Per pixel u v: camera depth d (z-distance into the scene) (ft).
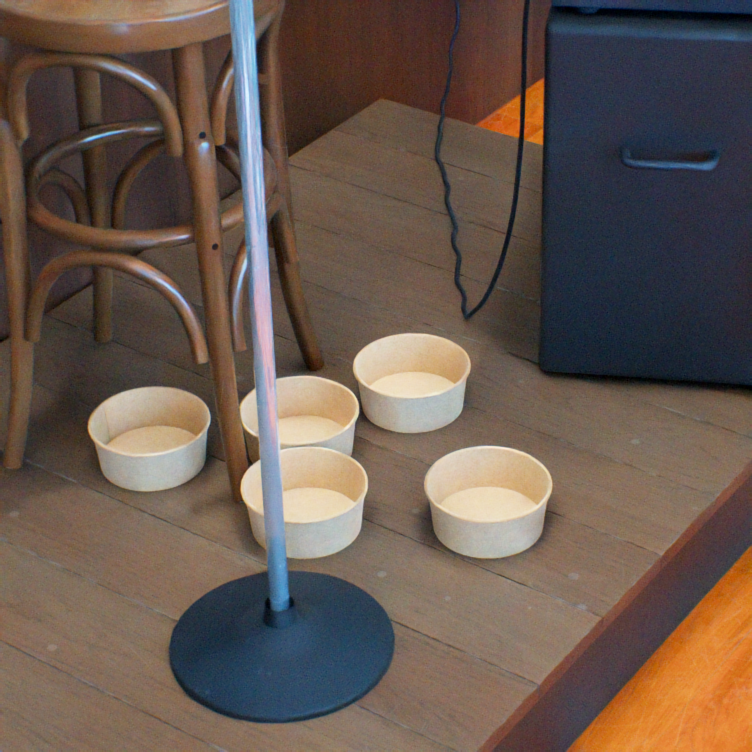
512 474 8.499
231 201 10.650
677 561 8.537
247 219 6.837
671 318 8.953
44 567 8.223
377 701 7.541
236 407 8.396
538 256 10.125
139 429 8.947
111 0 7.699
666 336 9.003
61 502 8.572
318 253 10.197
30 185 8.410
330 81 11.228
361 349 9.475
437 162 10.918
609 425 8.937
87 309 9.814
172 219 10.449
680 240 8.752
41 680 7.677
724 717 8.301
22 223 8.241
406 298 9.832
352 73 11.377
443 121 11.313
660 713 8.328
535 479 8.418
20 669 7.730
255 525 8.261
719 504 8.551
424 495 8.555
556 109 8.531
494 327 9.604
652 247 8.790
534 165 10.896
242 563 8.215
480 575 8.120
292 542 8.181
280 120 8.625
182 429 8.940
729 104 8.401
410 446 8.842
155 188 10.267
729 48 8.278
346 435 8.658
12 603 8.046
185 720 7.483
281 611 7.676
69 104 9.577
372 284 9.944
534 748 7.897
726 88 8.367
